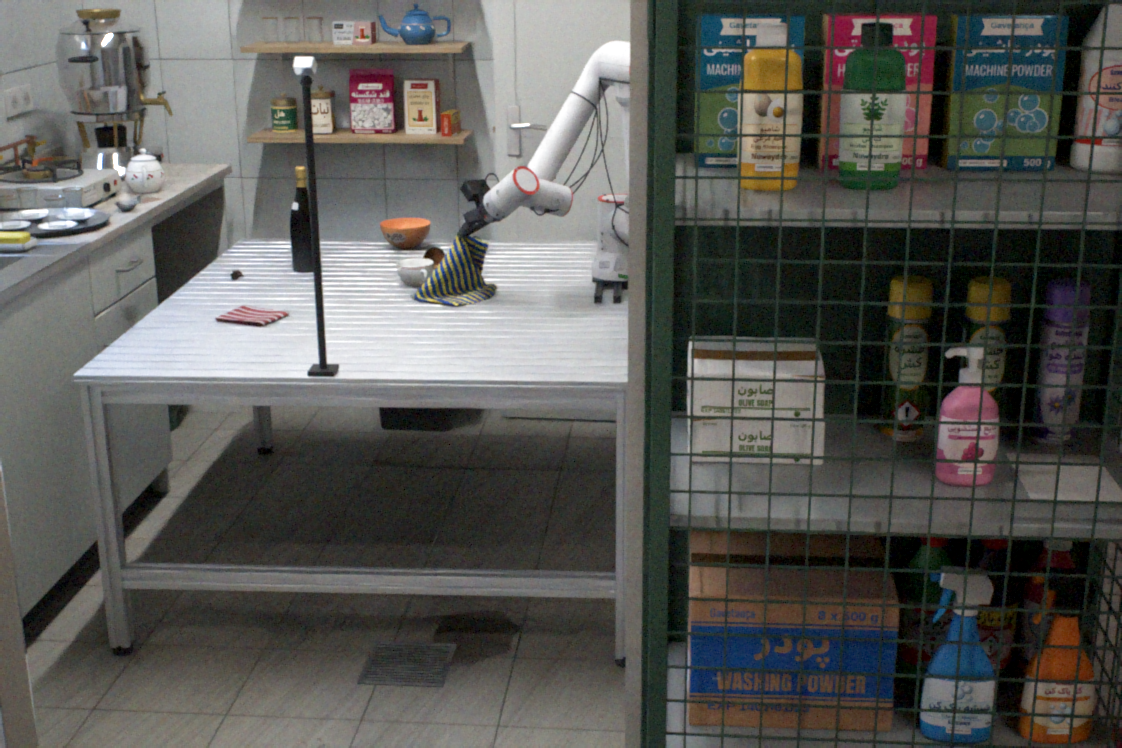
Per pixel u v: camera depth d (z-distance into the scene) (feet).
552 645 11.556
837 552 7.240
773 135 5.581
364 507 14.239
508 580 11.042
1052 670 6.746
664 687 6.306
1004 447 6.902
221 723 10.501
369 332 11.726
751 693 6.949
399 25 15.953
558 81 15.431
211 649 11.535
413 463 15.355
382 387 10.589
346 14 15.968
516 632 11.767
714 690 6.960
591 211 15.817
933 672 6.799
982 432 6.344
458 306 12.470
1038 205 5.759
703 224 5.777
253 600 12.344
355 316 12.198
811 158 6.859
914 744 6.330
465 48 15.551
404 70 16.100
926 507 6.223
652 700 6.330
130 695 10.866
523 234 15.988
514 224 15.956
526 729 10.382
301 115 16.356
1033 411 6.995
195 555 13.208
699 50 5.498
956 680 6.207
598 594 11.035
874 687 6.896
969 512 6.169
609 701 10.737
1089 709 6.802
